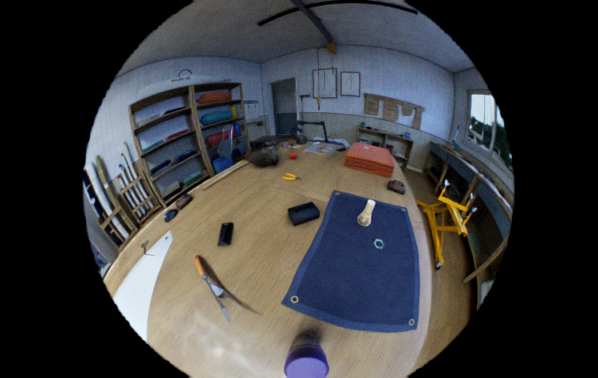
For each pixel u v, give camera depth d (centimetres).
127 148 64.9
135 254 22.7
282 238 45.0
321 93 247.7
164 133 130.8
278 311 23.6
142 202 104.1
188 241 40.2
